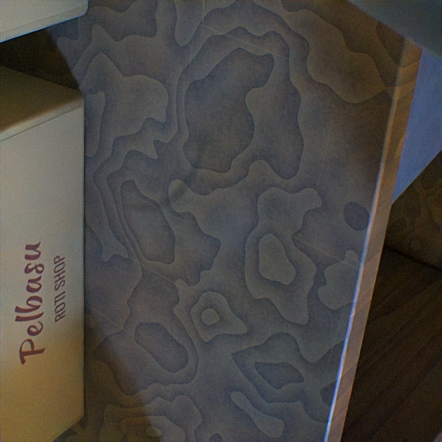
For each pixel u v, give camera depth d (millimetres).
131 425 496
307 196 377
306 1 347
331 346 395
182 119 403
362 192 360
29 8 383
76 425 527
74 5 404
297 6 350
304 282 393
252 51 369
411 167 673
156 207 430
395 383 667
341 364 396
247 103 379
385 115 343
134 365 478
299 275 393
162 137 414
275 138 377
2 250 419
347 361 398
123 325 472
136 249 448
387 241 820
